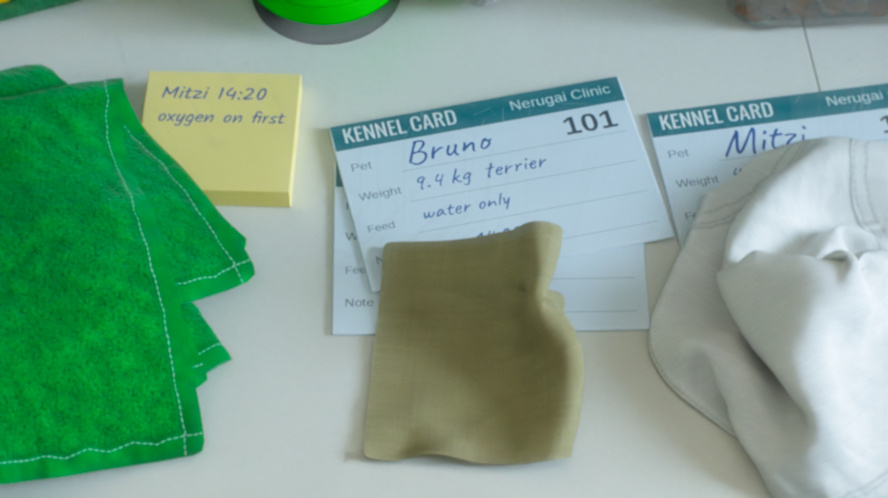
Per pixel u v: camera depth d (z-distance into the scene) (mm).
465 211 1223
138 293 1146
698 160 1244
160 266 1156
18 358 1118
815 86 1276
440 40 1297
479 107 1264
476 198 1228
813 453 1115
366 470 1138
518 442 1139
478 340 1177
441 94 1275
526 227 1173
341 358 1175
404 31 1301
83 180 1174
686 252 1199
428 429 1148
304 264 1209
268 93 1260
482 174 1237
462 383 1164
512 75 1282
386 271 1198
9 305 1129
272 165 1231
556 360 1148
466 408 1156
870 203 1217
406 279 1196
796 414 1140
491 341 1175
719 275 1175
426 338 1179
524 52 1292
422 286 1194
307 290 1200
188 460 1142
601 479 1134
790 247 1198
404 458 1136
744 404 1137
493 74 1283
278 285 1202
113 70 1286
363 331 1182
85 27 1305
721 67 1284
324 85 1279
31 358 1120
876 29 1299
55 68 1288
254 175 1228
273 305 1195
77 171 1178
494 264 1181
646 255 1211
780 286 1149
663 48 1293
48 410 1119
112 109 1211
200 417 1143
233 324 1188
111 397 1132
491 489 1131
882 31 1298
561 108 1263
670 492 1129
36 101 1197
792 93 1273
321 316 1190
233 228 1208
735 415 1139
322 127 1262
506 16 1307
